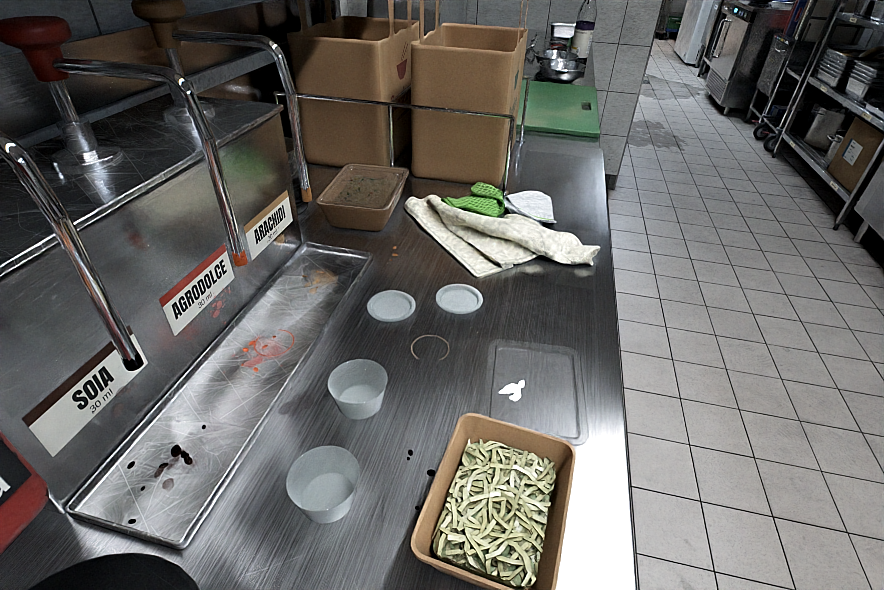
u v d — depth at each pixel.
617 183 3.163
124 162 0.457
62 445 0.388
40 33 0.372
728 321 2.051
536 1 2.564
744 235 2.660
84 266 0.310
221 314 0.571
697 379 1.773
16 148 0.266
